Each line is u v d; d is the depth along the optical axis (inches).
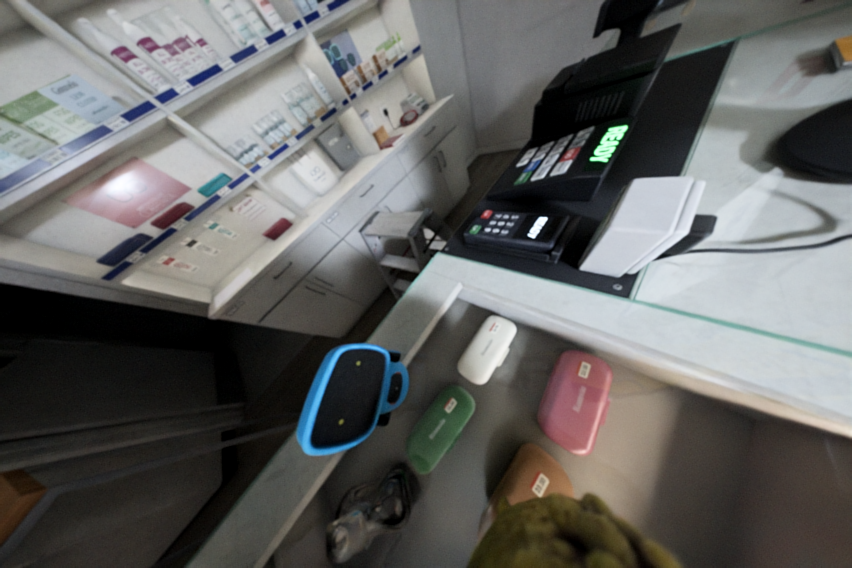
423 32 52.90
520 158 16.91
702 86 13.51
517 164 16.17
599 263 8.64
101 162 26.77
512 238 11.05
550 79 60.40
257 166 33.31
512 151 84.29
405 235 30.72
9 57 21.19
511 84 66.26
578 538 3.06
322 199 46.00
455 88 68.98
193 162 33.18
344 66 42.88
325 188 47.00
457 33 60.64
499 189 15.47
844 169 7.34
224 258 41.31
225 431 57.66
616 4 13.57
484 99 74.26
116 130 23.01
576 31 50.26
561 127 15.50
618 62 11.96
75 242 28.32
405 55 43.73
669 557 2.66
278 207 44.64
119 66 25.58
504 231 11.53
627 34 14.62
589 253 8.47
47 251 25.84
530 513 4.09
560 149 13.71
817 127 8.42
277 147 34.32
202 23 28.62
